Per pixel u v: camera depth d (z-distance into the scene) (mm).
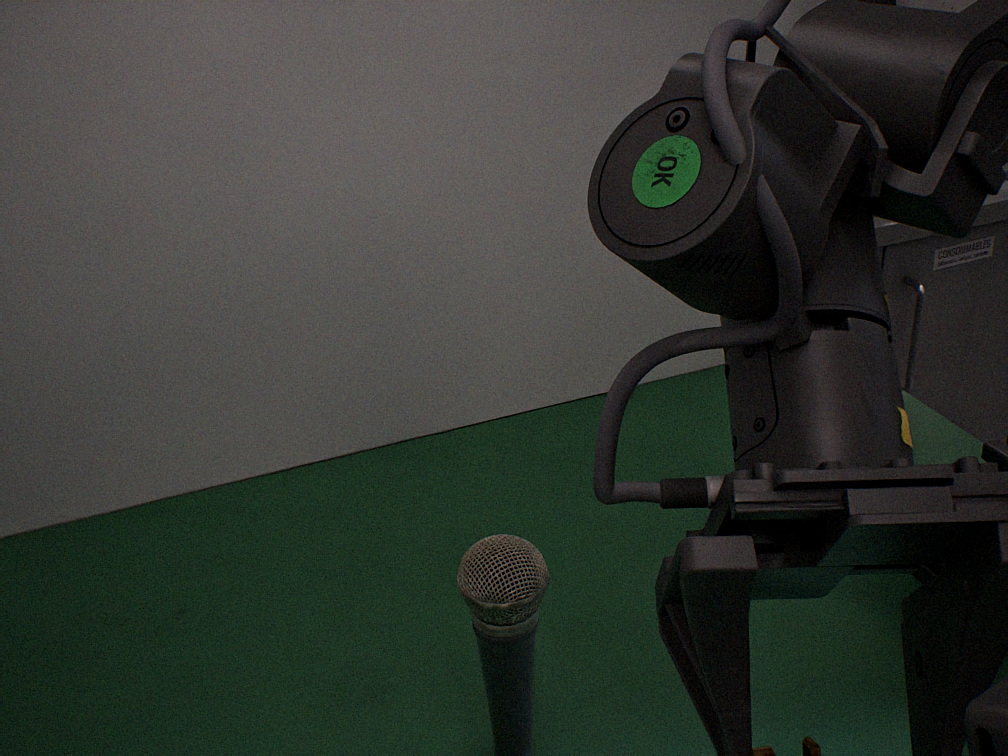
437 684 748
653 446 998
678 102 337
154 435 934
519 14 895
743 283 339
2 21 763
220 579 860
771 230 321
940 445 977
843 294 366
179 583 858
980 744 235
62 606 841
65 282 854
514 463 985
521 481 959
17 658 792
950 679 345
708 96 320
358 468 990
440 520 914
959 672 342
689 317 1088
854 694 722
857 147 349
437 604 821
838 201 352
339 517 925
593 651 769
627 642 775
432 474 976
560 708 724
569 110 947
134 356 899
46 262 842
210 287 898
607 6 920
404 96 889
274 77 846
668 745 692
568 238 1000
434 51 883
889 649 756
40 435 898
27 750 714
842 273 369
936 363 1583
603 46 934
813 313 366
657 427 1027
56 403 892
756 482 327
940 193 362
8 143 797
